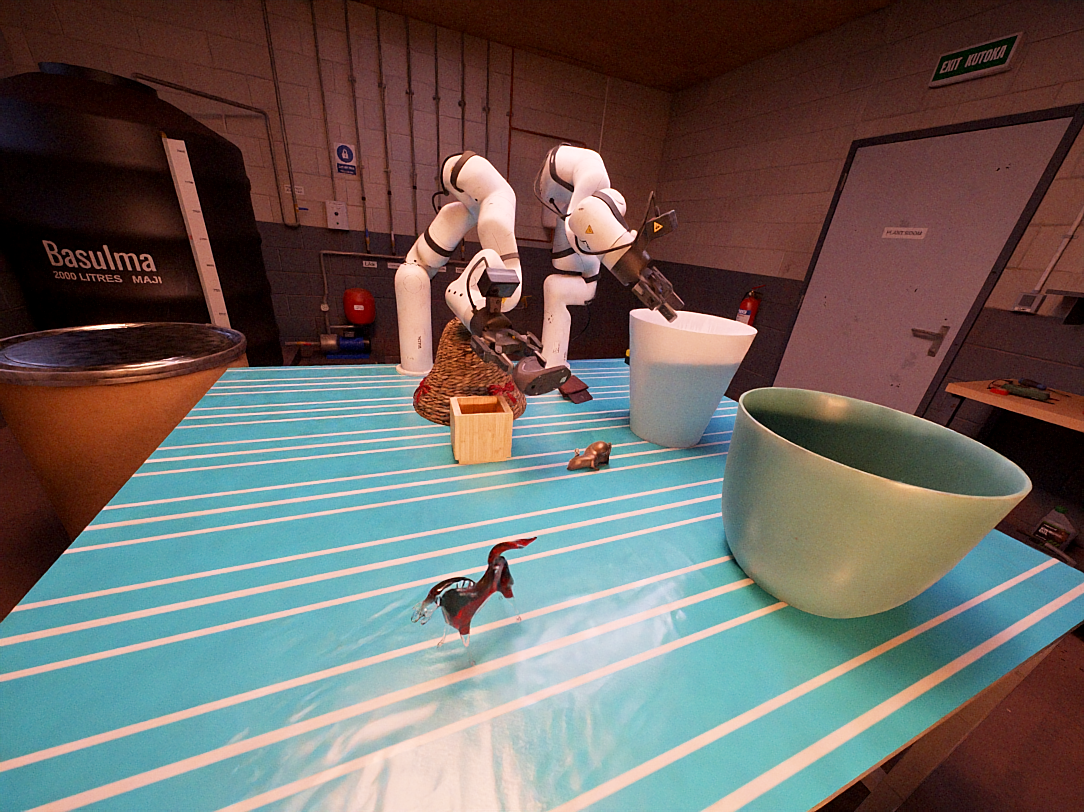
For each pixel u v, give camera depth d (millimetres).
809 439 662
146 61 2812
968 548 419
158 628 429
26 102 1926
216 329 1442
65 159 2030
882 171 2557
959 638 520
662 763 362
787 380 3279
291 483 679
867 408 614
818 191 2928
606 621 492
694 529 672
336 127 3331
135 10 2700
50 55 2652
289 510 618
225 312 2626
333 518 611
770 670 454
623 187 4423
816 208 2951
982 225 2158
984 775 1182
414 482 716
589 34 3177
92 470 1077
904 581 435
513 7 2913
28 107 1930
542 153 3982
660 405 892
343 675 404
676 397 867
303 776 329
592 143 4112
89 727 345
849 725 408
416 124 3516
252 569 511
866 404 614
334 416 920
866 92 2600
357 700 384
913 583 438
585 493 737
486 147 3715
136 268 2321
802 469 435
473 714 383
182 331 1358
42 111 1948
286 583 497
